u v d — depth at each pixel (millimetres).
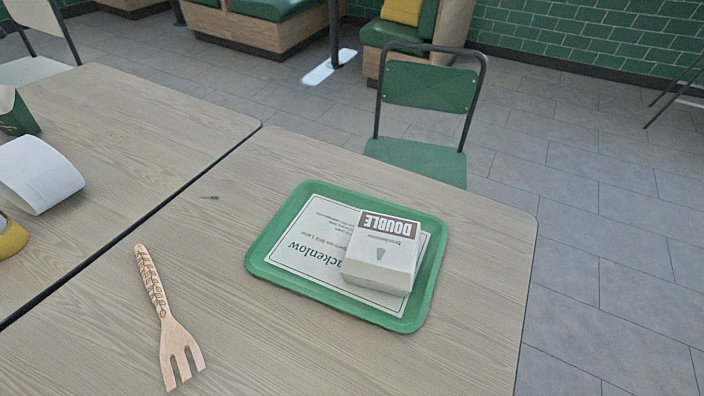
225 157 846
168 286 594
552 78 2883
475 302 594
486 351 535
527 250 677
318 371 506
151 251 644
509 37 3002
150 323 548
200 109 994
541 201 1838
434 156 1345
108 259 629
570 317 1376
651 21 2536
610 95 2700
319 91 2588
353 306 565
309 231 686
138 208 718
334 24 2643
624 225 1737
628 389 1202
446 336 550
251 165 827
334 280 610
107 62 2787
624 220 1762
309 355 522
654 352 1296
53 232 668
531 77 2884
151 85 1080
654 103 2548
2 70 1683
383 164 847
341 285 604
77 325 543
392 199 763
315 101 2482
